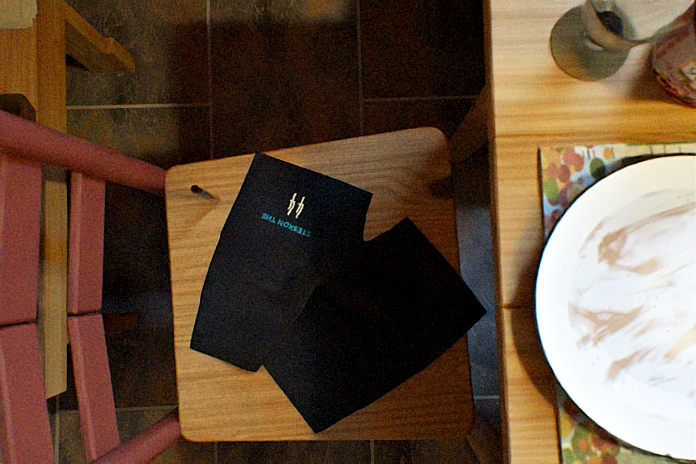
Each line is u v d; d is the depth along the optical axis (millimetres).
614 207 588
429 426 893
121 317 1254
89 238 754
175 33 1387
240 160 916
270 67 1382
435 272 904
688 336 596
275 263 905
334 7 1391
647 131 617
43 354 921
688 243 601
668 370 594
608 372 586
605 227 591
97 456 720
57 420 1338
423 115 1376
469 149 1165
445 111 1377
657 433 574
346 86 1380
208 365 898
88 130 1374
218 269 904
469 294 904
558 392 595
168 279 1354
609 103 617
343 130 1374
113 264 1356
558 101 617
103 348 771
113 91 1379
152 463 1331
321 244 906
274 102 1378
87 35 1177
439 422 894
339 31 1387
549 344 577
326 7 1391
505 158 614
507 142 615
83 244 740
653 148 609
